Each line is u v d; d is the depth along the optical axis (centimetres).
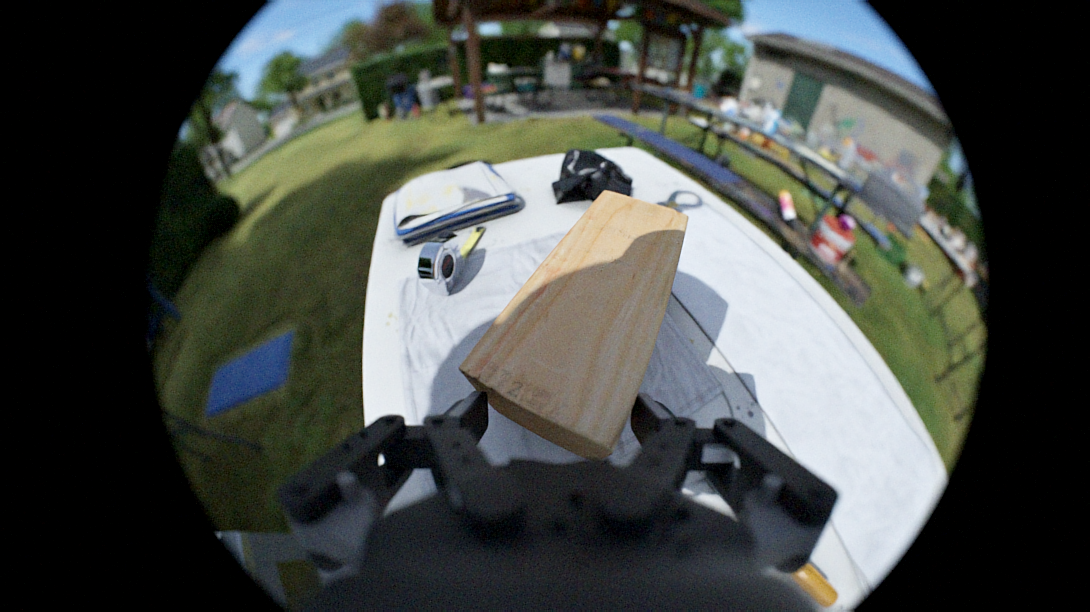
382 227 35.5
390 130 383.2
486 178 38.1
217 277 125.2
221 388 69.1
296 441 66.6
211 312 98.6
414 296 26.4
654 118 410.3
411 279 28.1
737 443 6.7
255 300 109.8
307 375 85.4
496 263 29.9
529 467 6.3
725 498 6.5
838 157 107.0
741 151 308.5
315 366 91.0
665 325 24.8
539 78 587.4
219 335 87.5
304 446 66.3
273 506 43.5
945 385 69.6
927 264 189.3
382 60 399.9
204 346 79.9
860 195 74.4
